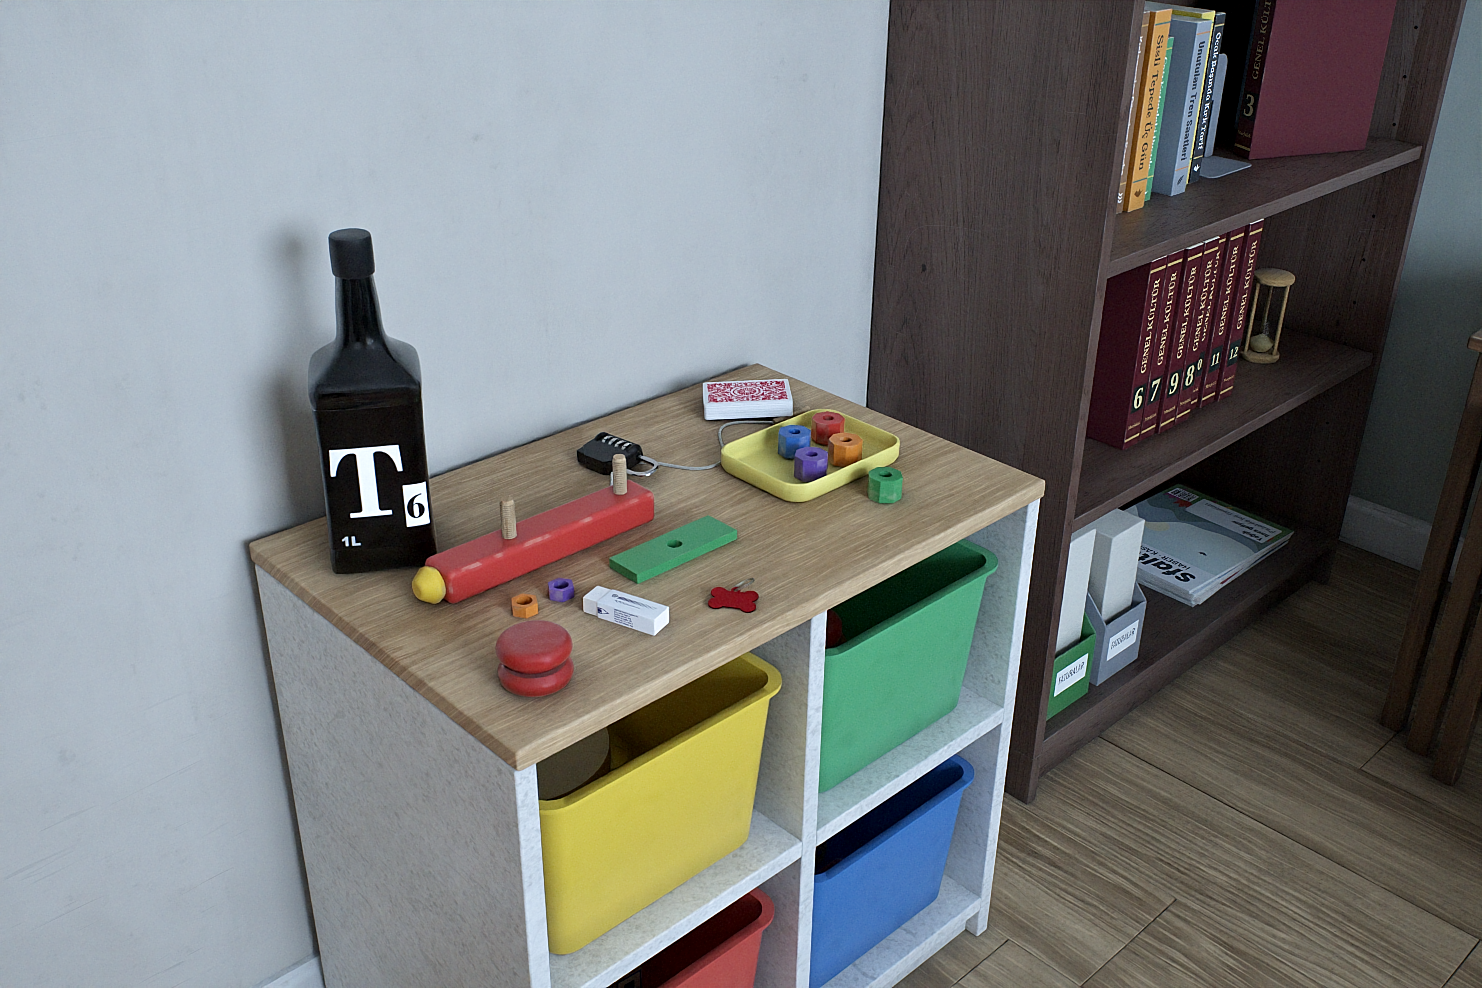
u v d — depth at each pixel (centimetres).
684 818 114.9
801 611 111.5
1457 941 156.6
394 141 117.6
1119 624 181.9
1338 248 205.2
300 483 122.7
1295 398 191.9
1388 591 222.4
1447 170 207.2
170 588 117.5
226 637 122.8
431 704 102.4
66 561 110.4
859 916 141.0
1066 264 146.8
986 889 153.7
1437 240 211.4
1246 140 183.7
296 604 115.4
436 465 132.2
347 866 126.2
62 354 104.7
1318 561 223.2
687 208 142.9
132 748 120.2
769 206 151.0
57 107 98.6
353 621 108.6
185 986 132.9
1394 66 191.8
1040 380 153.9
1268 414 187.5
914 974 151.4
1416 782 181.0
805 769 120.7
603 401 144.1
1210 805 176.5
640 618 107.3
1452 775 179.5
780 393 142.9
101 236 103.7
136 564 114.6
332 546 113.3
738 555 118.2
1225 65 180.0
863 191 160.7
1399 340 220.2
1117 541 176.7
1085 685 181.1
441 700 100.7
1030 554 134.8
